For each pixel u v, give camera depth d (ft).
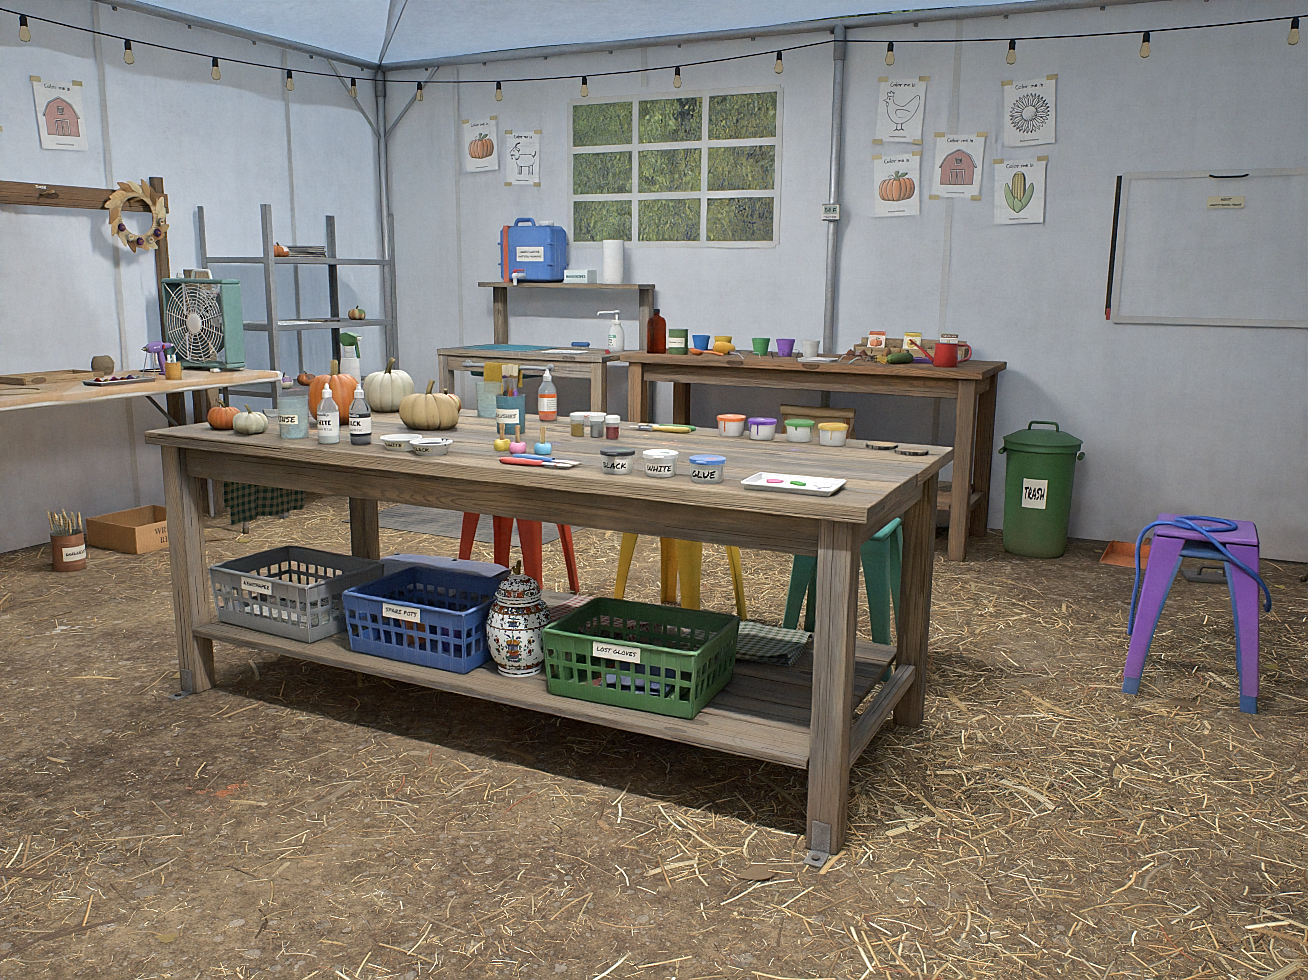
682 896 6.916
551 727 9.475
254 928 6.524
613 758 8.881
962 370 14.598
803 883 7.078
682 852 7.445
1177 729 9.556
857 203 17.004
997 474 16.774
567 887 7.004
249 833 7.629
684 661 7.930
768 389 18.210
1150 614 10.224
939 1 15.744
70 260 15.375
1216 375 15.172
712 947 6.393
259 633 9.869
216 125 17.372
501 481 8.028
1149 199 15.118
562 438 9.524
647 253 18.765
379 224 21.043
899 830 7.769
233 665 10.873
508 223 19.920
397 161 20.787
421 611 8.936
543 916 6.684
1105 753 9.060
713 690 8.414
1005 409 16.553
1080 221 15.618
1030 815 8.002
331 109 19.612
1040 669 10.997
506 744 9.123
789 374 15.855
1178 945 6.446
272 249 16.561
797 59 17.026
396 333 19.326
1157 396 15.569
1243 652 9.897
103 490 16.209
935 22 16.018
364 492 8.854
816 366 15.489
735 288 18.168
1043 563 15.089
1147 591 10.221
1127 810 8.088
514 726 9.487
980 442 16.329
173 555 9.921
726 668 8.665
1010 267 16.160
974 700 10.174
